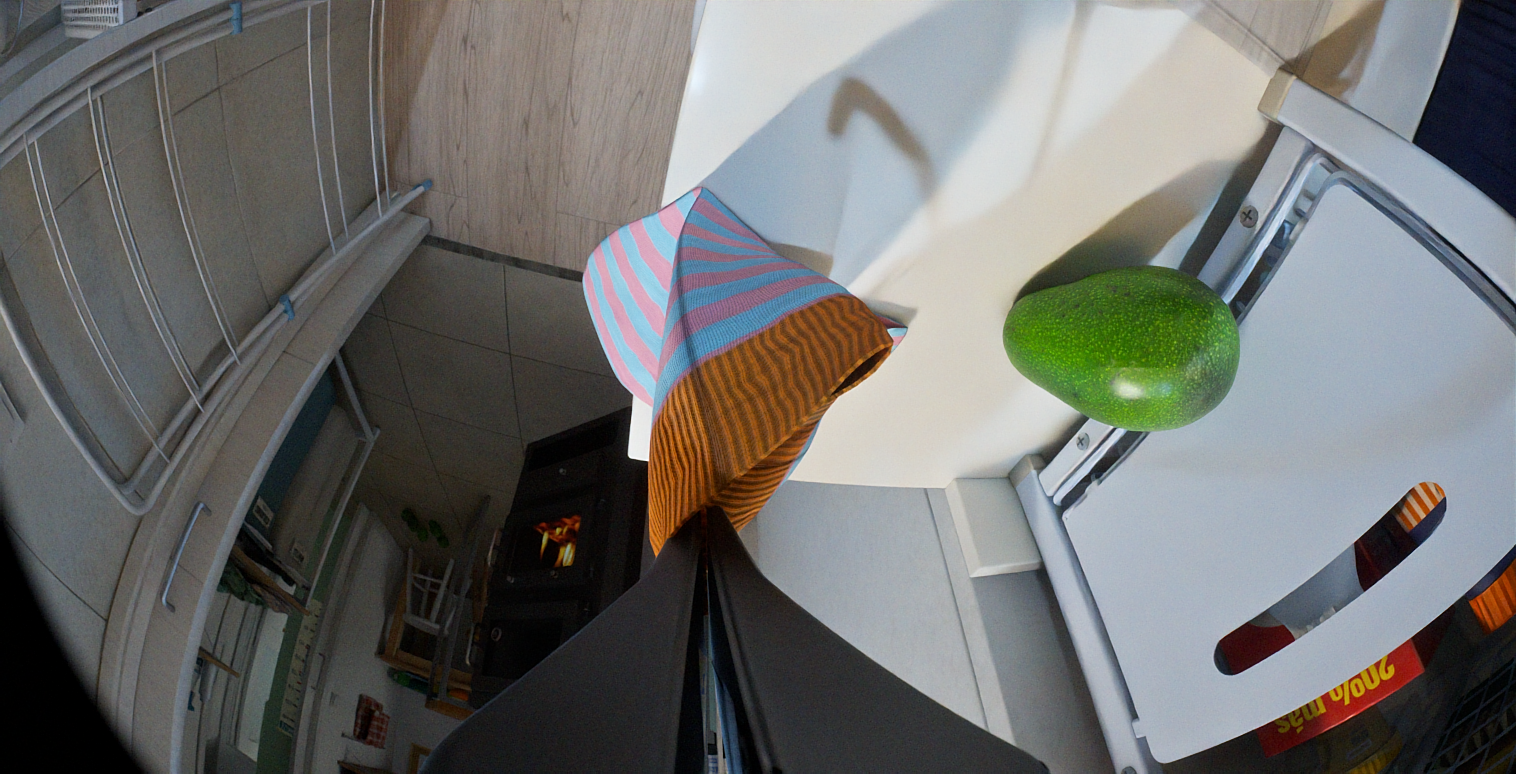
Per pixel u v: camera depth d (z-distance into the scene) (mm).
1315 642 93
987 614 236
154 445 280
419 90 971
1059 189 195
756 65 159
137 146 274
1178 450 191
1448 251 95
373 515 1908
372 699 1360
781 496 658
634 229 187
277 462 883
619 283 200
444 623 1520
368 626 1605
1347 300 131
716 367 93
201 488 359
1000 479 303
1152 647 160
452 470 1711
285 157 658
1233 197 209
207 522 330
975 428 270
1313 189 214
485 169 1099
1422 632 79
